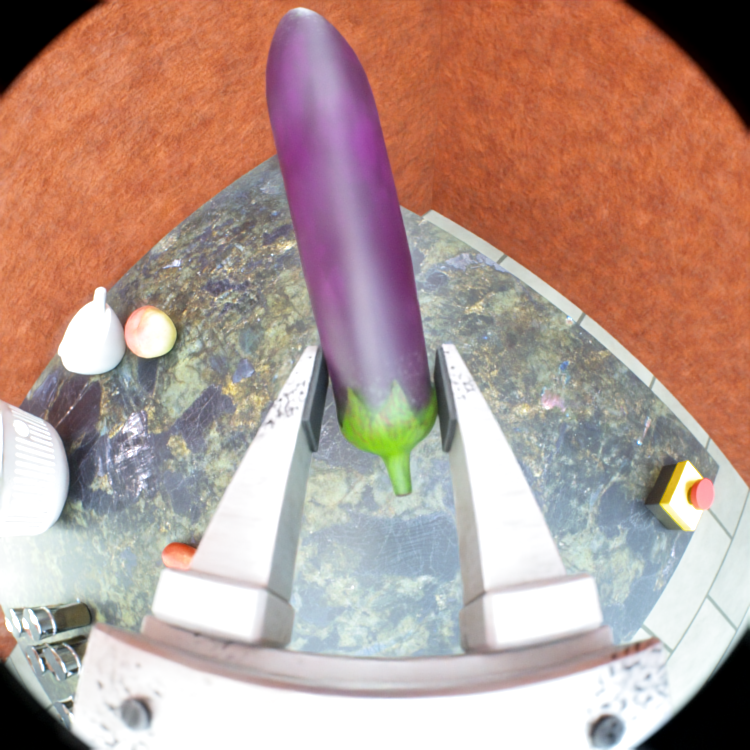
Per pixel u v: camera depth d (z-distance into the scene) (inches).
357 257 3.68
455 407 3.49
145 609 13.08
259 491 2.78
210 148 22.95
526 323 16.91
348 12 19.29
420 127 39.93
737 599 25.55
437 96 36.75
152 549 14.36
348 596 13.06
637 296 37.32
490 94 31.26
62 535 14.78
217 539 2.41
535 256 48.98
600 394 15.06
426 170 49.15
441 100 37.14
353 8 19.11
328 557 13.80
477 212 51.44
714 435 36.77
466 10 22.10
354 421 3.74
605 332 47.16
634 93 18.06
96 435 17.07
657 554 11.54
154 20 10.84
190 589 1.97
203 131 21.20
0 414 10.83
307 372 3.97
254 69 19.54
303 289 19.00
